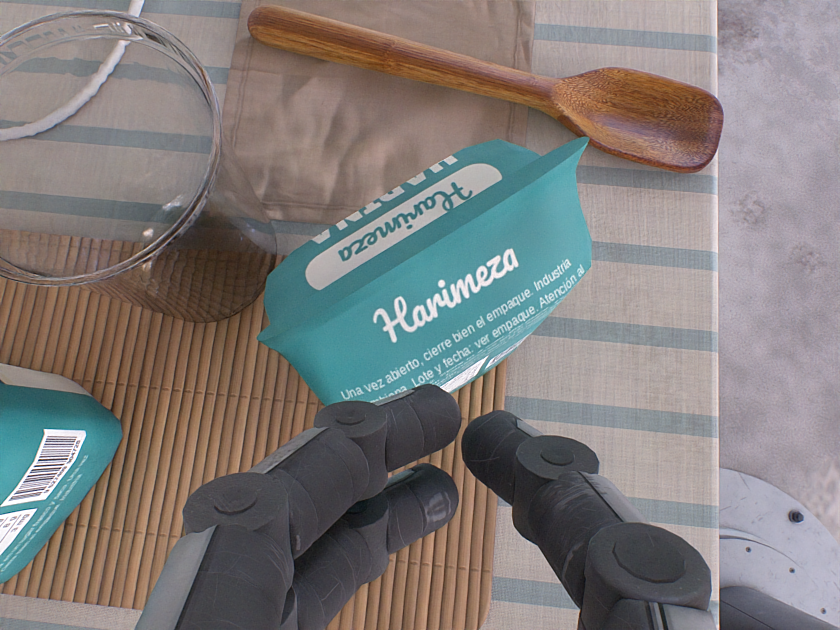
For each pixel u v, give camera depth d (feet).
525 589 1.105
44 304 1.228
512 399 1.176
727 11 4.513
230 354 1.197
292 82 1.325
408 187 0.716
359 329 0.633
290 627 0.365
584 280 1.221
